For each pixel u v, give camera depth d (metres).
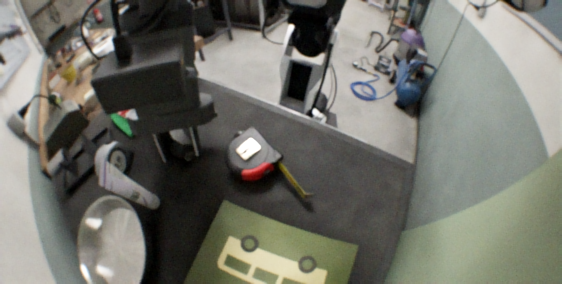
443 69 1.150
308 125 0.313
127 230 0.195
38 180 0.198
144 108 0.187
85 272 0.123
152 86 0.106
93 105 0.441
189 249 0.200
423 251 0.204
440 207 0.695
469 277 0.090
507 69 0.386
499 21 0.401
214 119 0.322
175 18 0.146
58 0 1.156
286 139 0.294
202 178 0.259
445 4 1.168
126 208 0.213
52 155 0.309
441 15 1.283
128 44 0.093
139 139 0.302
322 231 0.213
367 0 3.724
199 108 0.216
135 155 0.282
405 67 1.444
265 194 0.245
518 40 0.284
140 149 0.289
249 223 0.203
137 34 0.127
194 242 0.206
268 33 2.433
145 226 0.197
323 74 0.583
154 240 0.202
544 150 0.162
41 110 0.387
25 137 0.217
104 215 0.201
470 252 0.111
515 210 0.073
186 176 0.260
